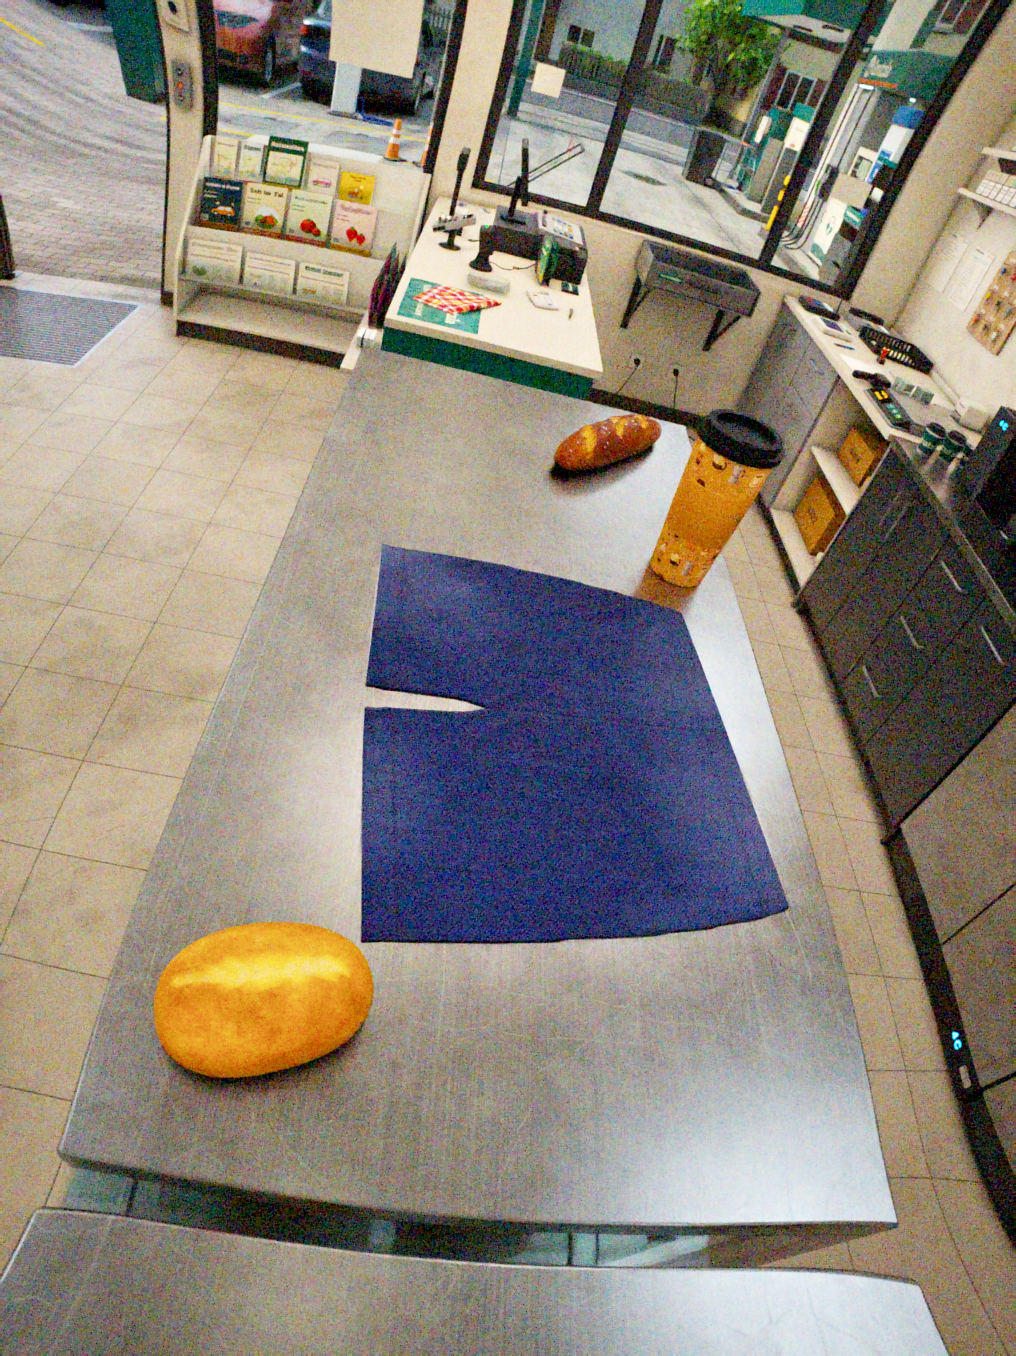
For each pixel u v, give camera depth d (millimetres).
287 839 479
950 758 2356
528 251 3338
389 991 428
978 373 3415
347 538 707
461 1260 342
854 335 3911
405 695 587
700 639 727
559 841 523
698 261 4229
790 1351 342
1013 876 1988
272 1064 366
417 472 815
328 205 3747
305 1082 385
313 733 541
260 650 584
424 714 574
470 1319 323
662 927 495
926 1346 361
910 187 3668
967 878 2170
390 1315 317
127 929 416
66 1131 336
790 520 3916
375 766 530
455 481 821
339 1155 364
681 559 759
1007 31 3328
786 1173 402
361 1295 320
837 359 3474
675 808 569
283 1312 308
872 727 2791
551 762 571
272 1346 300
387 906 460
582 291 3210
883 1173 411
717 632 742
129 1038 376
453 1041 417
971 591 2390
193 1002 354
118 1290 302
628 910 498
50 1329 293
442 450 860
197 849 460
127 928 417
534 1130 394
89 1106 347
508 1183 372
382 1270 330
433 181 3821
